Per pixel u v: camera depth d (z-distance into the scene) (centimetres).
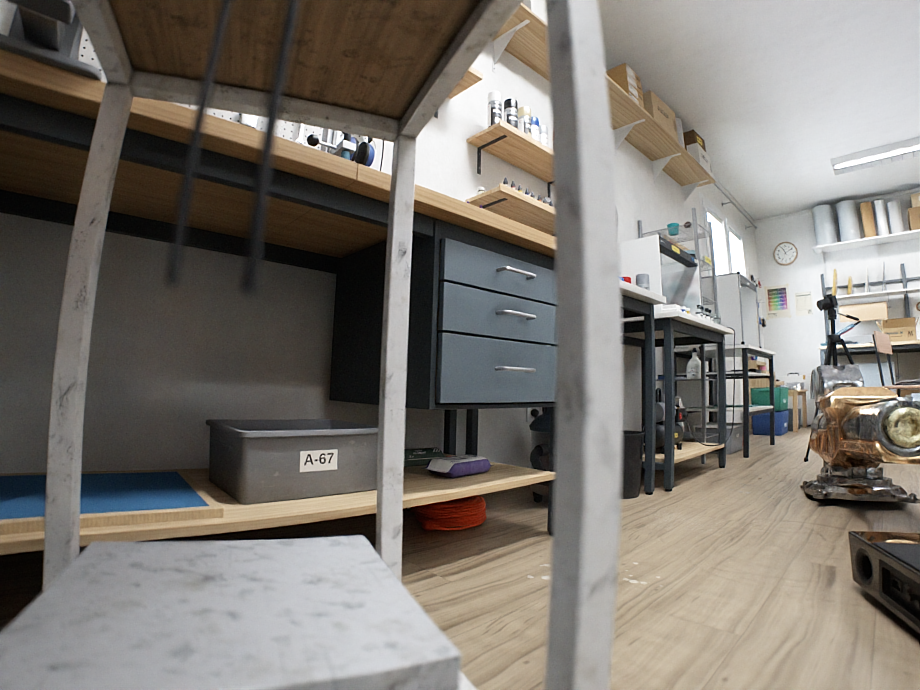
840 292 478.1
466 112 205.2
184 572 41.0
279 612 35.5
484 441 195.2
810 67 272.4
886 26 229.3
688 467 249.2
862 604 75.8
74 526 49.2
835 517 133.4
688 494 182.9
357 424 118.4
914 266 421.9
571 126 30.9
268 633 31.8
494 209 204.7
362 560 49.4
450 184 194.5
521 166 224.5
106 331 107.6
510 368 115.9
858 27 232.7
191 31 50.9
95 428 103.7
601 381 28.4
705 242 410.4
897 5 214.8
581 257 29.2
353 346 133.2
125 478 89.0
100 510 65.6
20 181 84.8
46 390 96.9
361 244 134.6
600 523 27.3
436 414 179.1
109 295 108.7
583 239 29.2
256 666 27.3
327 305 152.2
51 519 47.4
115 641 27.7
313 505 90.0
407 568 107.0
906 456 107.0
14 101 56.7
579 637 25.8
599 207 30.0
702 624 75.2
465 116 204.5
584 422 27.7
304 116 67.2
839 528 122.0
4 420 90.4
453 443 173.8
